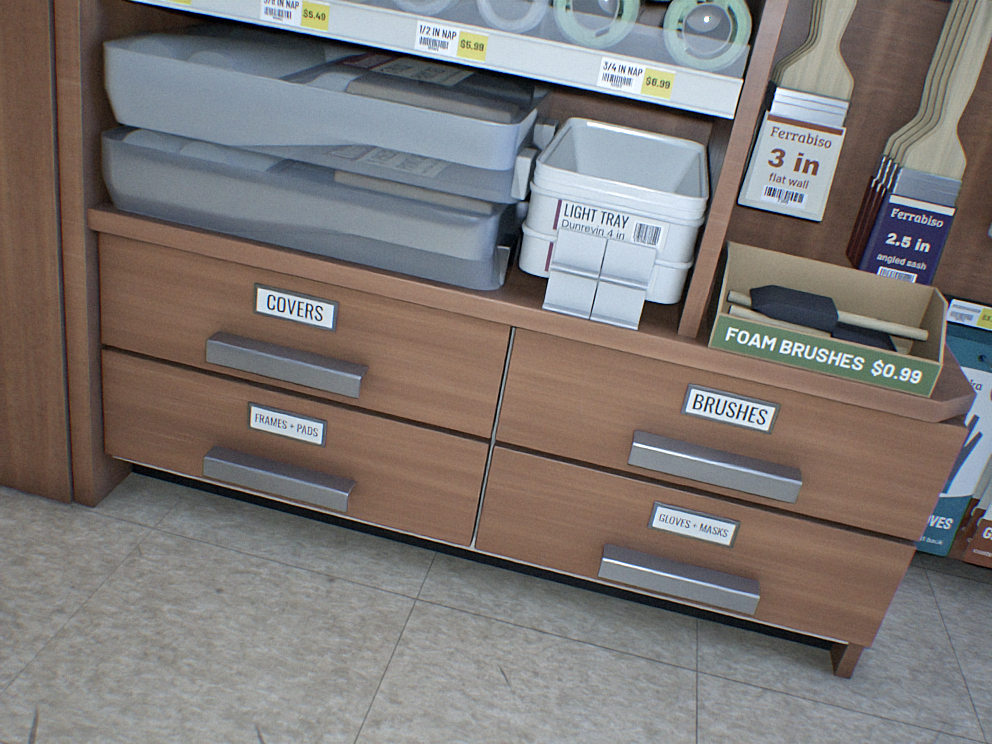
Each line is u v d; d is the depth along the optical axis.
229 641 0.892
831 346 0.811
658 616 1.033
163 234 0.884
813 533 0.902
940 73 0.919
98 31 0.838
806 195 0.949
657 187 1.046
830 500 0.884
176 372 0.963
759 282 0.887
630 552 0.945
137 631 0.882
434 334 0.890
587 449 0.910
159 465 1.018
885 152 0.984
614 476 0.917
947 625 1.103
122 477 1.086
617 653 0.968
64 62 0.825
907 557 0.893
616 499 0.927
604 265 0.833
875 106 0.996
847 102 0.911
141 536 1.007
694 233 0.820
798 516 0.903
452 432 0.938
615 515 0.935
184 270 0.912
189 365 0.970
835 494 0.880
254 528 1.053
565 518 0.948
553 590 1.043
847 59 0.982
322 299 0.895
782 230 1.069
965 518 1.150
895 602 1.128
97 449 1.014
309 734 0.809
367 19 0.785
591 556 0.961
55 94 0.840
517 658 0.937
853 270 0.865
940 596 1.155
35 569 0.932
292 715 0.825
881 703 0.963
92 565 0.953
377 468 0.965
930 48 0.962
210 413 0.977
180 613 0.914
